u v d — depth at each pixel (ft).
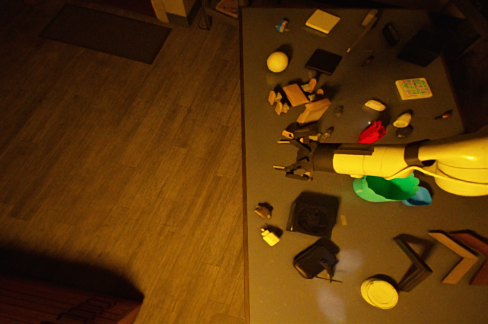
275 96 3.365
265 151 3.327
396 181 3.151
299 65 3.833
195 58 7.242
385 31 4.044
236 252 5.501
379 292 2.717
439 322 2.752
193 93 6.855
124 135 6.327
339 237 2.988
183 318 5.056
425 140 1.155
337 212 3.090
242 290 5.262
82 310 3.912
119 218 5.634
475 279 2.857
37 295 4.291
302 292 2.771
